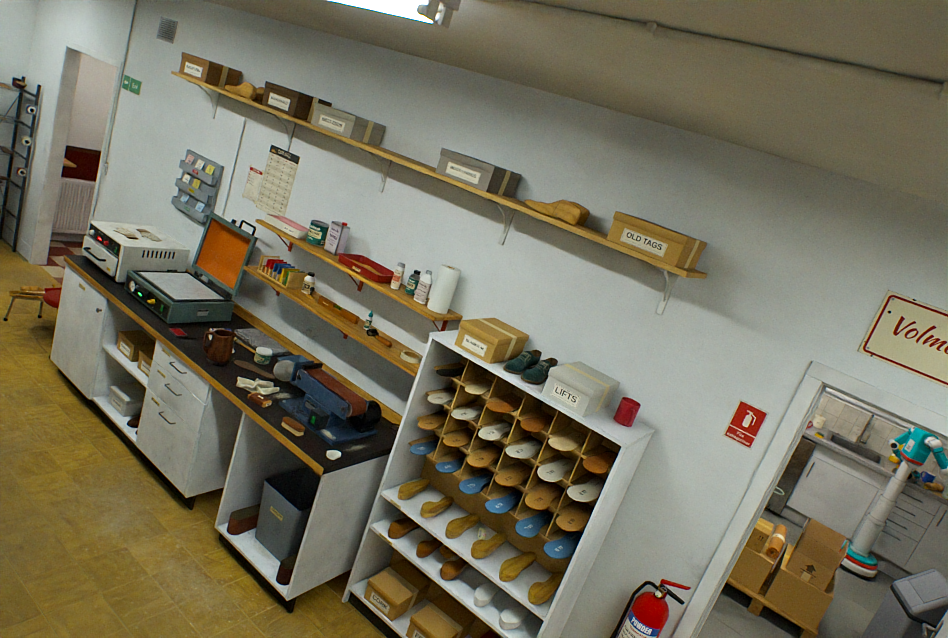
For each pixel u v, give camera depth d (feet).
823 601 14.007
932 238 7.059
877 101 3.996
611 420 8.616
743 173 8.162
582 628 9.595
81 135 21.911
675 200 8.659
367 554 10.841
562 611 9.123
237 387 10.781
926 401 7.129
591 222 9.350
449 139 10.731
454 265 10.741
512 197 9.955
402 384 11.447
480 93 10.363
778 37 3.458
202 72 13.119
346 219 12.116
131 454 12.766
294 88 12.848
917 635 12.711
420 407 10.219
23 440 12.039
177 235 15.311
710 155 8.384
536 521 9.306
